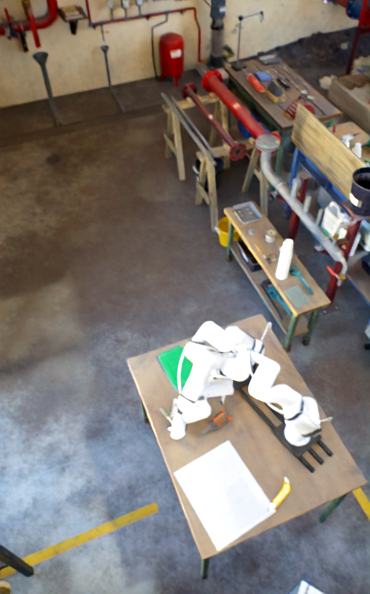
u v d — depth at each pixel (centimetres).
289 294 325.9
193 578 270.0
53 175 506.4
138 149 535.4
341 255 314.9
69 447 318.8
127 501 296.7
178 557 276.8
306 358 361.1
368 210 299.3
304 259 426.2
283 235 446.0
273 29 657.6
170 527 287.0
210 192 425.2
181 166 491.4
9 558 236.1
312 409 214.0
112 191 488.8
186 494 223.9
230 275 414.9
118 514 291.9
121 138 549.4
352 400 338.8
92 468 309.8
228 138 410.8
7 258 429.9
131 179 501.1
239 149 405.3
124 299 398.8
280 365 267.6
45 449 318.1
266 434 242.1
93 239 444.5
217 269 419.4
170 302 396.4
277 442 239.4
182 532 285.2
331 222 402.2
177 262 425.1
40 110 589.3
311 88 447.5
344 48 677.6
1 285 409.6
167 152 516.4
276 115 418.3
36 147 539.3
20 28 515.3
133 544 281.3
